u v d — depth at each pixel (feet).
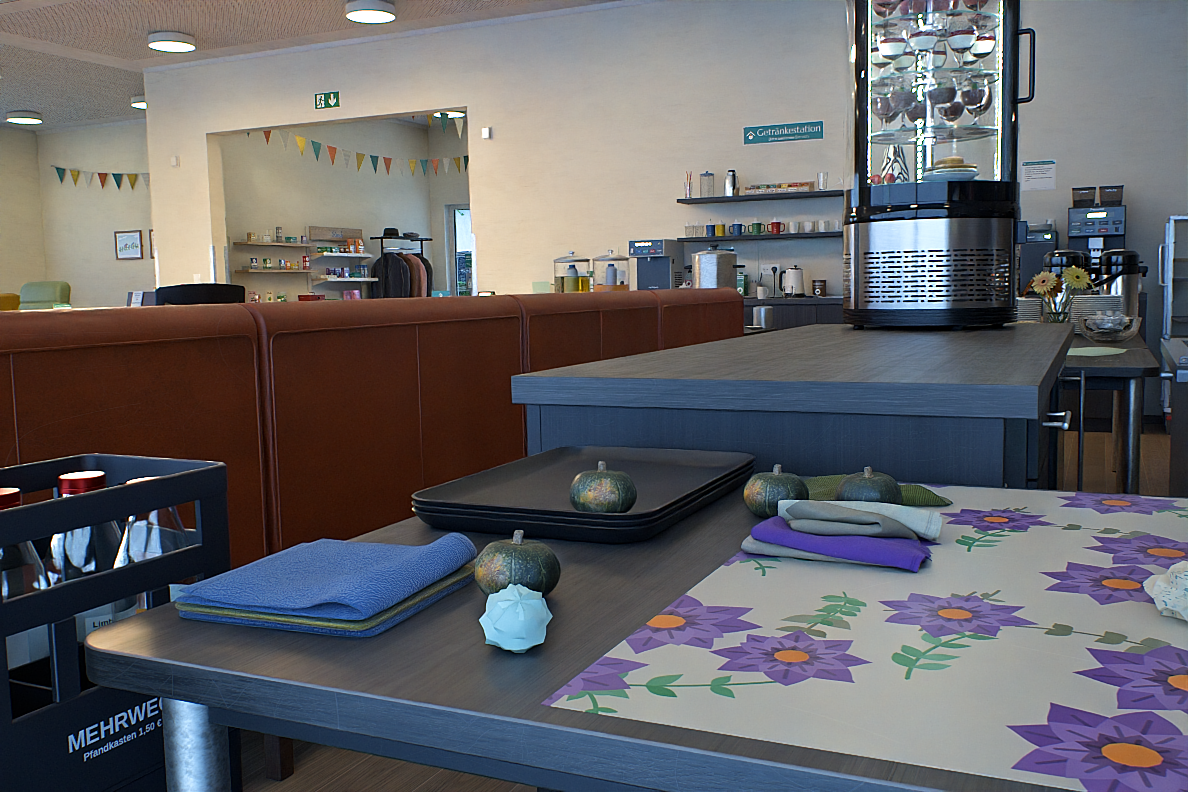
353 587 2.844
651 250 27.333
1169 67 23.555
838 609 2.922
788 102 27.085
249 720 2.808
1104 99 24.141
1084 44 24.201
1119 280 16.544
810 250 27.215
